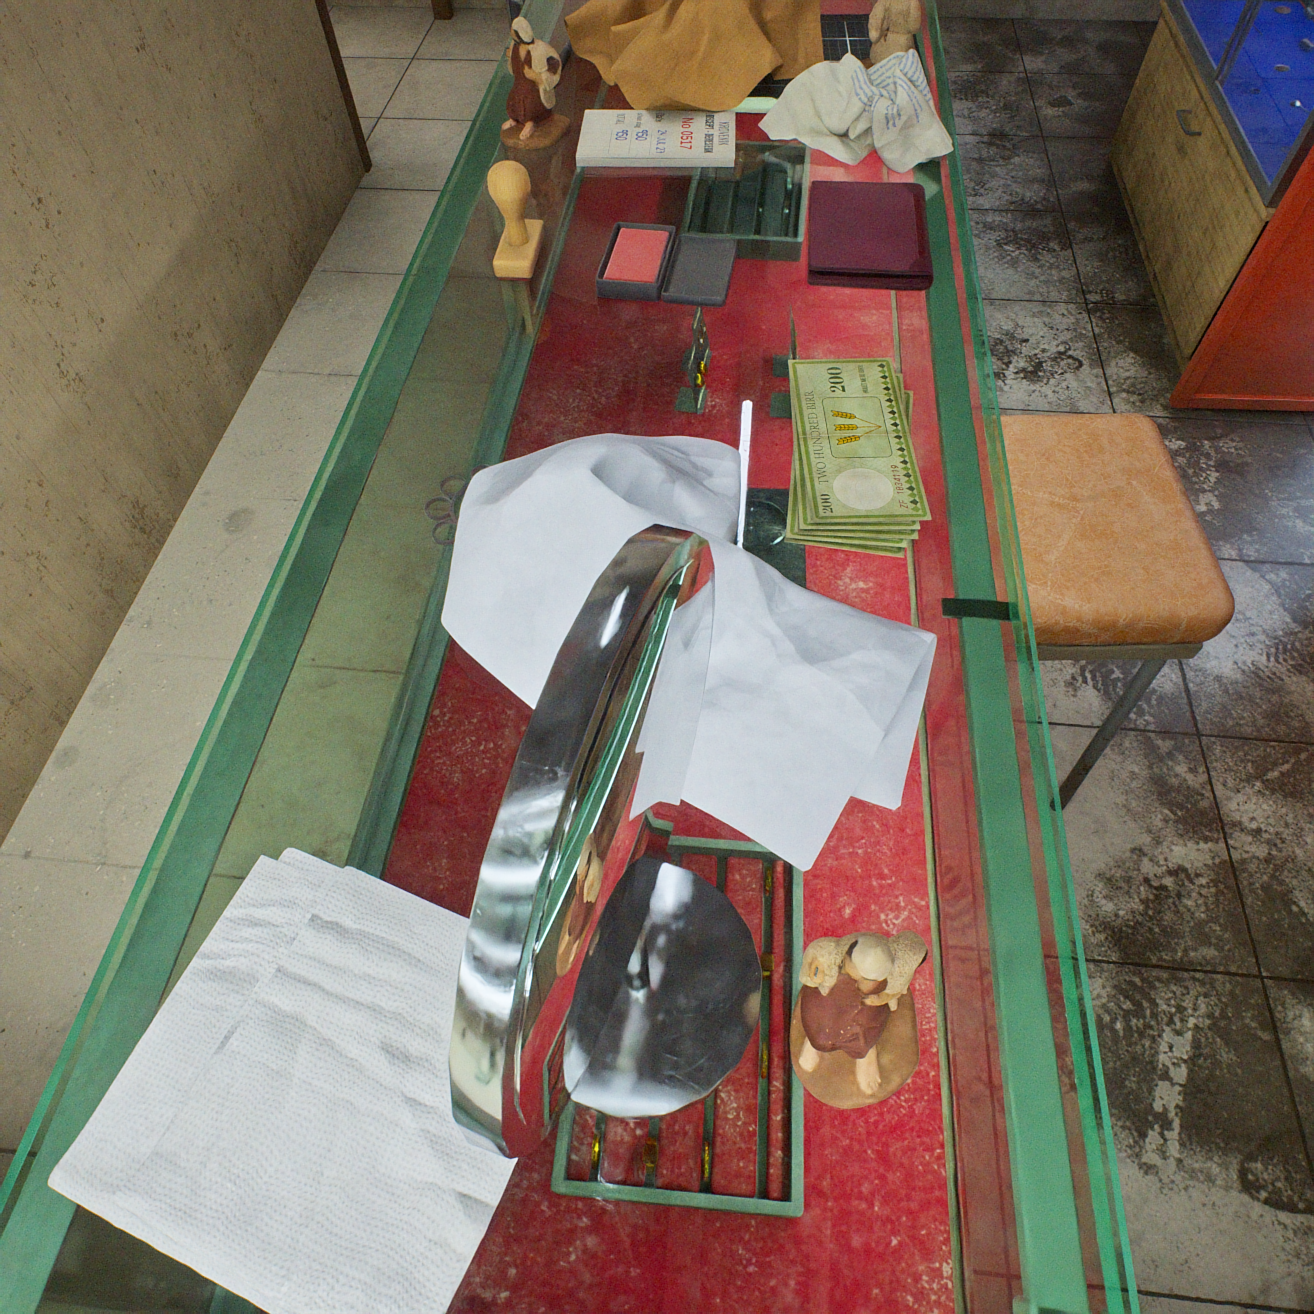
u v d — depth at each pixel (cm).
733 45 80.2
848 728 45.3
